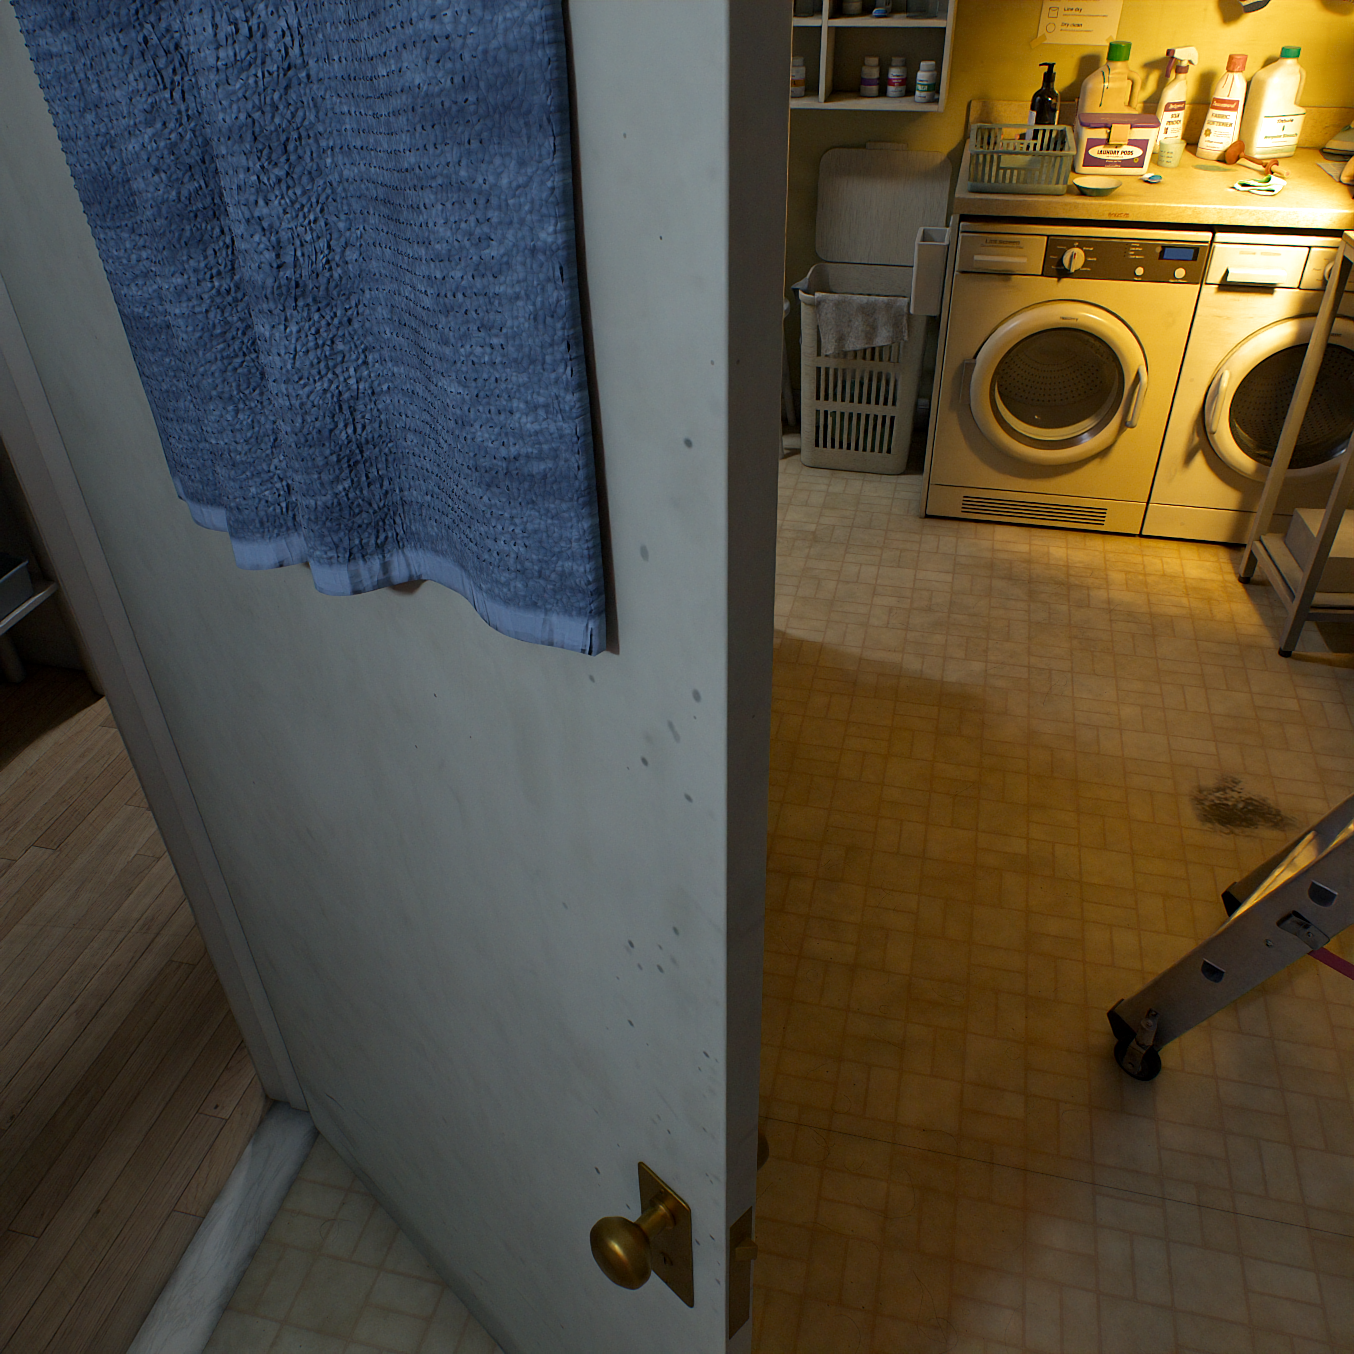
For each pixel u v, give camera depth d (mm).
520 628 605
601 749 655
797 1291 1670
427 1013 1136
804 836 2406
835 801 2489
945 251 3014
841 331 3415
